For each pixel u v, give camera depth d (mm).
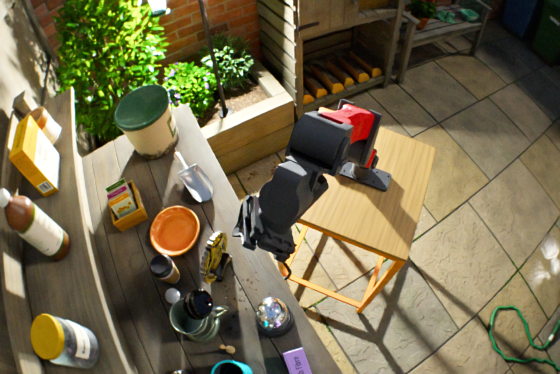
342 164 455
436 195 1971
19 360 360
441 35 2298
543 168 2053
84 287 543
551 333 1398
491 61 2768
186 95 1730
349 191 1032
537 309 1504
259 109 1843
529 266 1662
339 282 1721
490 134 2234
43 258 574
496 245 1763
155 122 970
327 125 451
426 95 2452
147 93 1020
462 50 2840
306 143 455
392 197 1015
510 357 1381
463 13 2393
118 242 942
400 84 2519
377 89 2485
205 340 780
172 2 1603
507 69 2714
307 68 2438
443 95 2456
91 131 1567
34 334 369
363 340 1547
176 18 1703
